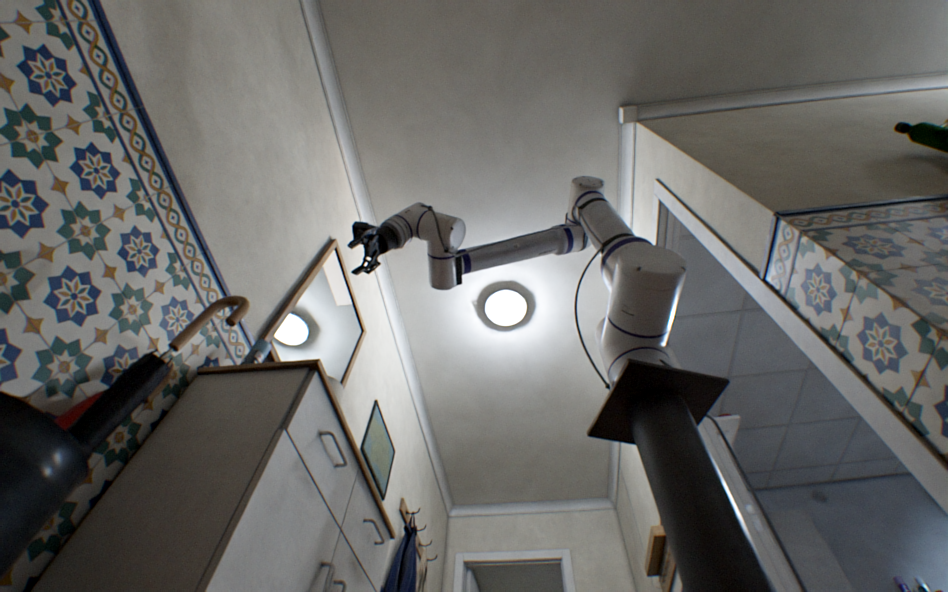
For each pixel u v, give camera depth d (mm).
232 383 1070
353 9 2050
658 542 2345
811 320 993
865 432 3375
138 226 993
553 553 3612
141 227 1002
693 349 3004
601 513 3860
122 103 969
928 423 691
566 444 3560
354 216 2461
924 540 3146
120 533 733
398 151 2397
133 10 1014
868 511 3432
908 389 730
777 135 1675
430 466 3607
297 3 1956
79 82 860
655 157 1970
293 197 1774
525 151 2367
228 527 724
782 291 1101
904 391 739
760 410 3282
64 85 825
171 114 1128
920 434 708
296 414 967
